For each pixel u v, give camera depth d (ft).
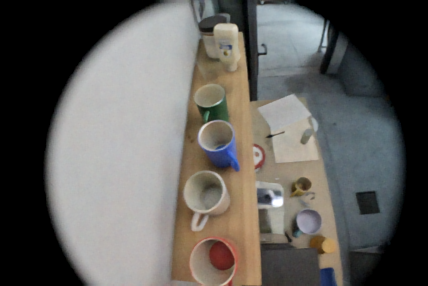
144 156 0.922
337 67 6.934
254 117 3.393
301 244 2.379
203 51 2.030
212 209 0.912
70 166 0.484
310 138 2.993
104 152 0.640
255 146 2.873
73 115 0.492
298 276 1.424
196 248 0.864
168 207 1.166
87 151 0.557
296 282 1.407
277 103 3.433
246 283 1.004
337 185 5.361
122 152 0.748
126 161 0.773
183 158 1.440
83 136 0.539
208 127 1.172
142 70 0.905
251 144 1.381
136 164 0.849
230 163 1.257
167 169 1.185
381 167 5.279
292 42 8.664
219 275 0.962
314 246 2.171
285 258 1.505
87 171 0.554
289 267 1.468
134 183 0.824
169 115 1.256
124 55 0.741
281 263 1.494
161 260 1.010
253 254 1.066
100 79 0.605
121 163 0.739
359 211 4.914
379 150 5.519
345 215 4.960
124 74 0.754
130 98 0.808
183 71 1.574
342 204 5.120
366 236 4.586
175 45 1.379
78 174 0.515
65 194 0.458
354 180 5.312
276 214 2.608
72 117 0.488
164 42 1.169
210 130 1.210
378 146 5.583
